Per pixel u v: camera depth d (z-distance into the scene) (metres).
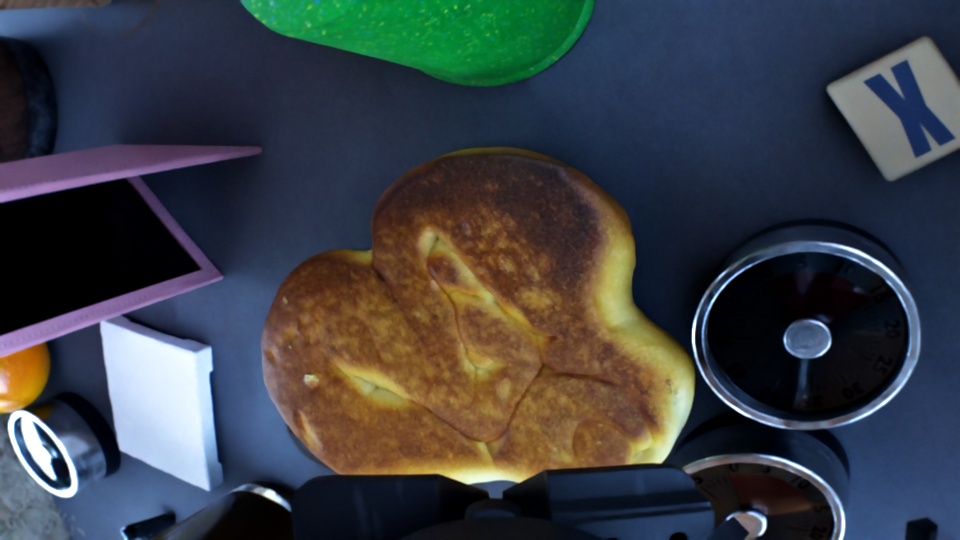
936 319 0.236
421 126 0.295
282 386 0.283
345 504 0.145
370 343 0.267
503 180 0.245
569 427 0.249
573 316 0.243
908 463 0.251
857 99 0.216
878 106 0.213
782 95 0.239
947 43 0.211
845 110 0.218
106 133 0.369
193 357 0.365
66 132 0.383
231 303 0.361
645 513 0.134
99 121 0.369
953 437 0.242
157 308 0.385
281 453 0.376
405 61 0.231
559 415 0.248
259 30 0.314
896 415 0.249
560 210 0.241
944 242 0.229
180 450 0.392
